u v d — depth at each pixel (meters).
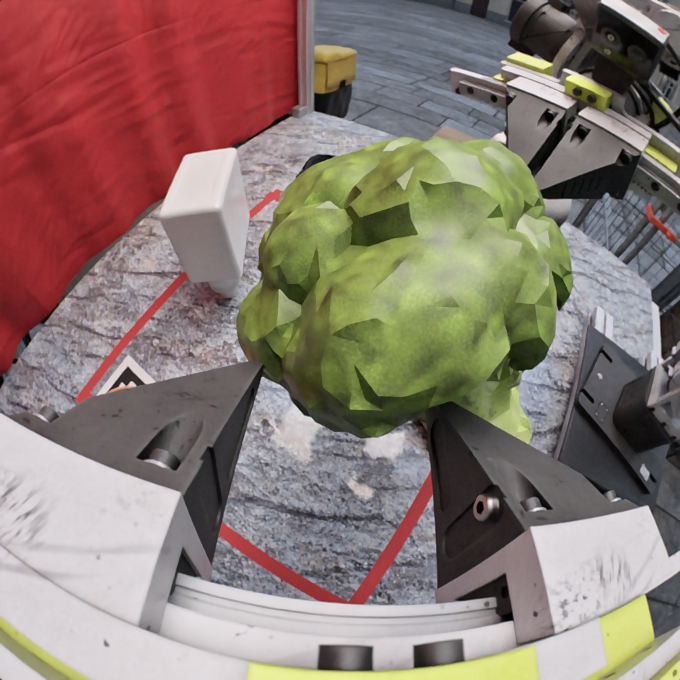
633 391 0.314
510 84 0.139
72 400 0.361
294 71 0.620
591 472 0.306
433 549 0.311
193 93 0.443
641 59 0.070
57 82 0.222
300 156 0.615
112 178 0.424
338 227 0.083
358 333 0.063
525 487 0.060
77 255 0.447
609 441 0.318
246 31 0.433
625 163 0.109
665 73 0.094
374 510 0.332
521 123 0.136
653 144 0.105
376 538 0.317
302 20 0.486
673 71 0.086
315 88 1.311
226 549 0.301
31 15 0.100
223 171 0.311
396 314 0.062
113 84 0.310
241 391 0.079
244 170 0.589
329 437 0.368
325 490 0.341
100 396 0.057
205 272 0.367
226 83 0.499
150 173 0.488
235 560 0.296
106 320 0.422
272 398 0.386
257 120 0.640
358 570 0.300
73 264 0.445
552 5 0.122
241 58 0.475
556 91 0.128
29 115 0.218
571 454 0.318
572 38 0.125
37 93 0.206
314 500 0.335
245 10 0.389
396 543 0.315
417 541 0.316
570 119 0.134
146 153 0.450
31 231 0.332
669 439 0.248
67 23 0.165
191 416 0.062
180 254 0.333
